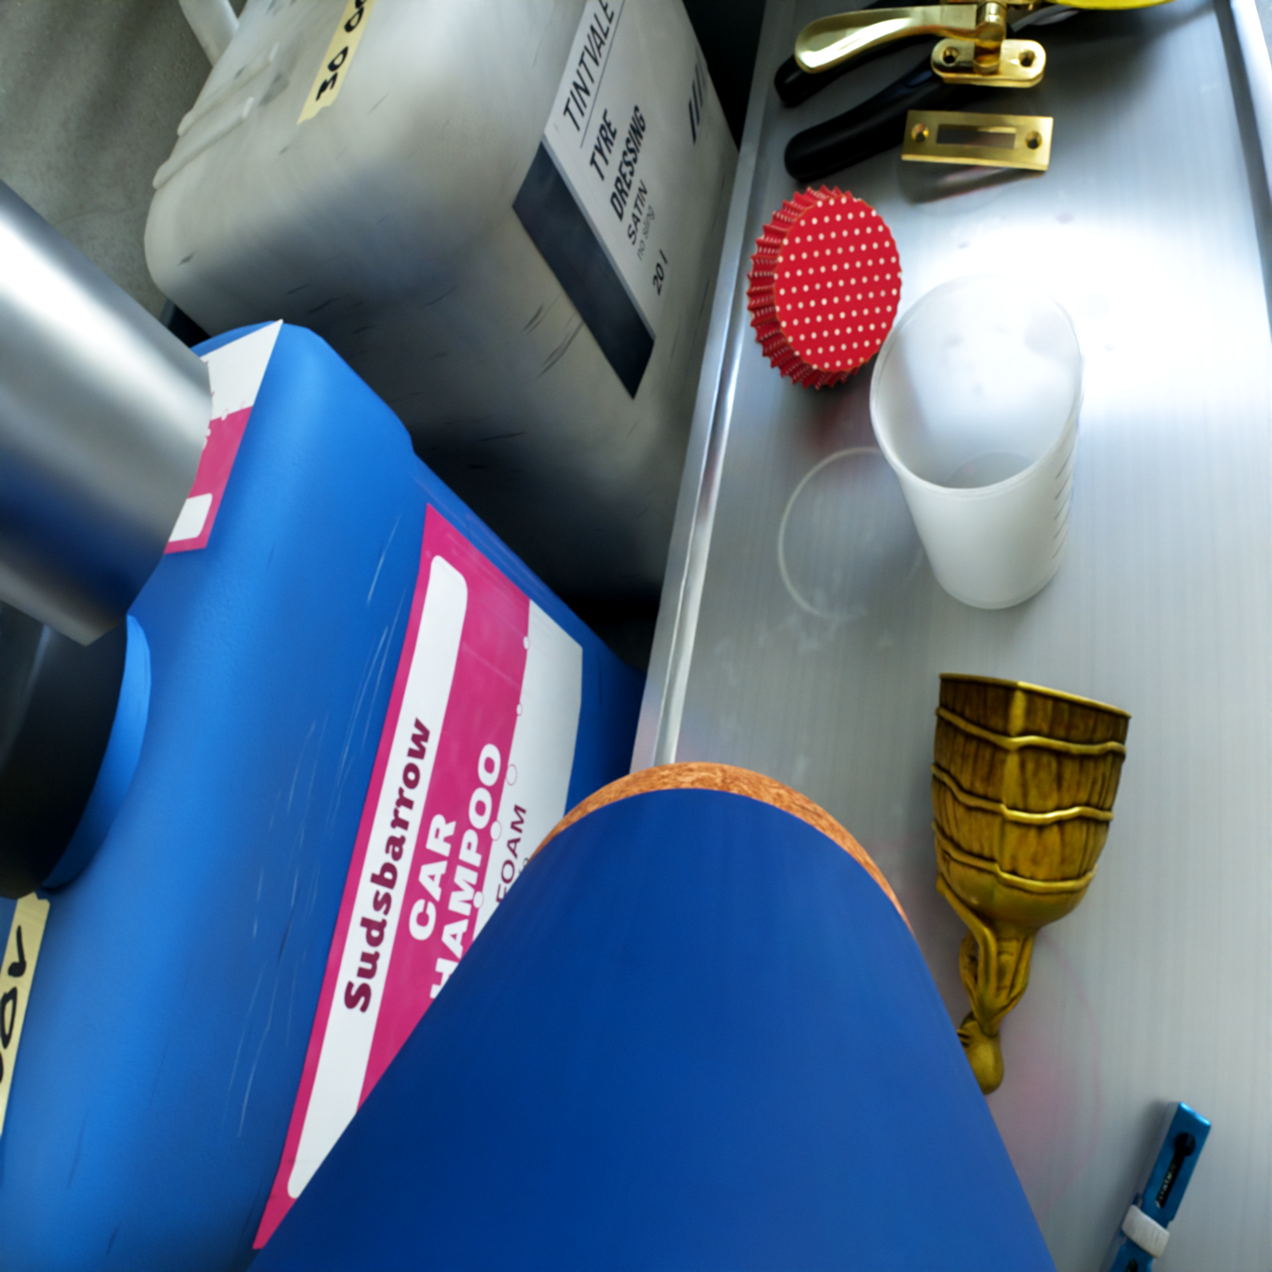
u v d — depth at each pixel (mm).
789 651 323
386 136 274
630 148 381
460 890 286
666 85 410
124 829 191
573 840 89
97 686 185
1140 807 239
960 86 357
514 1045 53
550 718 337
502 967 65
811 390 360
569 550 503
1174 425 270
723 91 604
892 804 282
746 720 323
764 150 427
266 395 229
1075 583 272
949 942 258
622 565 498
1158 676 248
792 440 357
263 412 227
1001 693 203
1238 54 293
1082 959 235
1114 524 271
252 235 317
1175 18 320
